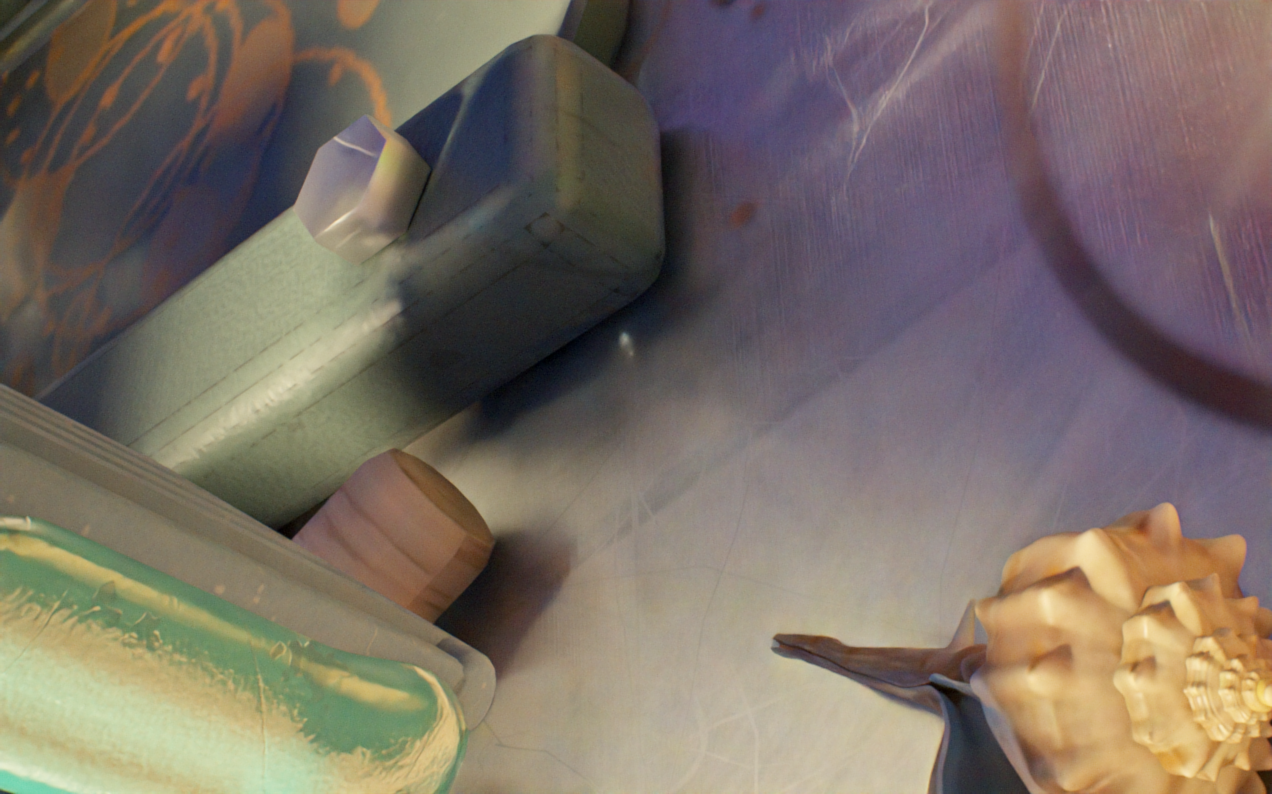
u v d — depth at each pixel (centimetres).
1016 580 19.8
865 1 28.8
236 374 30.4
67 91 42.2
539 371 30.1
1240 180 23.6
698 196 29.4
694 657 26.0
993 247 25.6
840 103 28.3
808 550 25.5
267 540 11.4
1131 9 25.7
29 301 39.6
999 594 19.9
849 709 24.1
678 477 27.4
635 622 26.8
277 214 35.3
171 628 9.8
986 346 25.0
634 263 28.5
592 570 27.7
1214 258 23.4
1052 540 19.6
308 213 29.4
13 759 9.6
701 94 30.3
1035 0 26.8
